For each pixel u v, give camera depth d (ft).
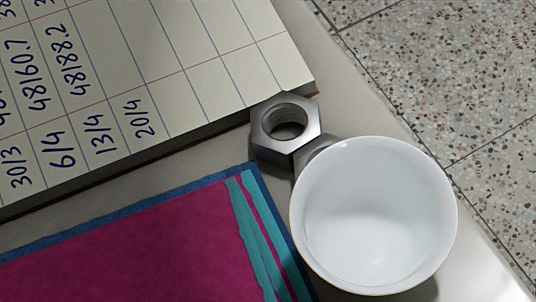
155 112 1.300
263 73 1.354
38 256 1.153
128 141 1.271
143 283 1.160
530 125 4.403
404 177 1.203
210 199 1.222
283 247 1.212
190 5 1.410
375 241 1.239
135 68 1.338
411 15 4.708
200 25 1.391
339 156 1.146
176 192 1.243
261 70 1.356
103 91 1.312
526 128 4.391
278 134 1.341
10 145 1.251
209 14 1.404
